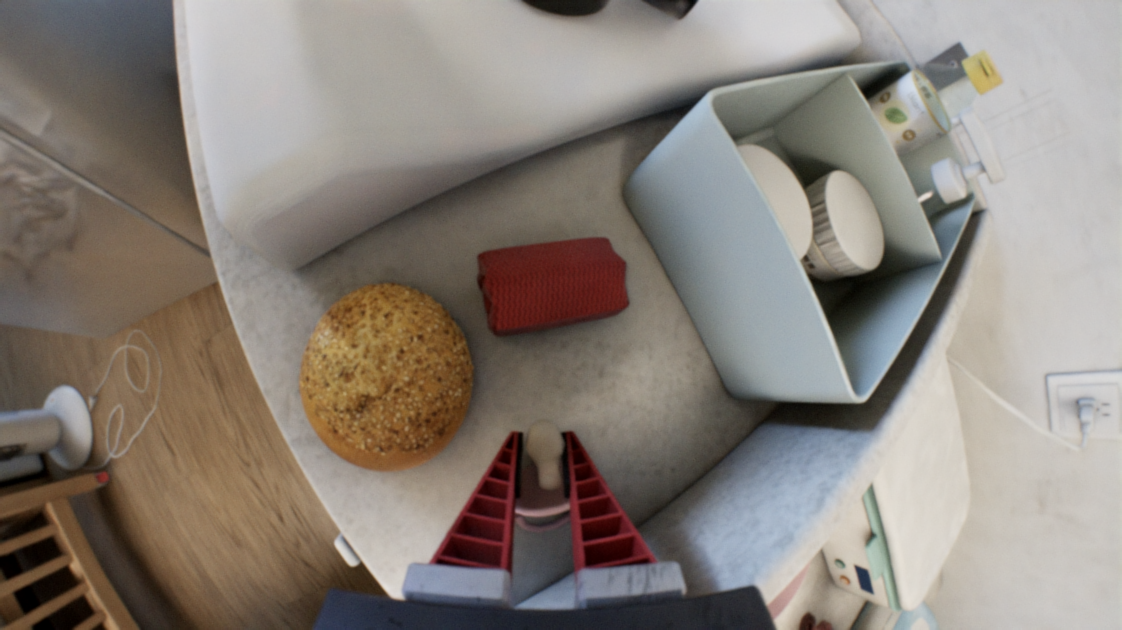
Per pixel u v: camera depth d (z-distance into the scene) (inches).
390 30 5.45
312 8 4.33
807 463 5.77
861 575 10.00
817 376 5.41
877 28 8.95
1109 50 3.52
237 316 5.81
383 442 5.15
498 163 6.79
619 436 7.37
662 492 7.43
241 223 3.88
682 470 7.61
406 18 5.91
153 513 27.34
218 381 32.70
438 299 6.87
